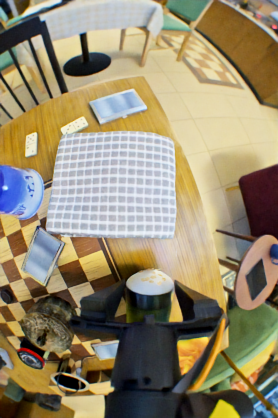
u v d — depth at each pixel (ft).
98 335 0.427
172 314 0.900
